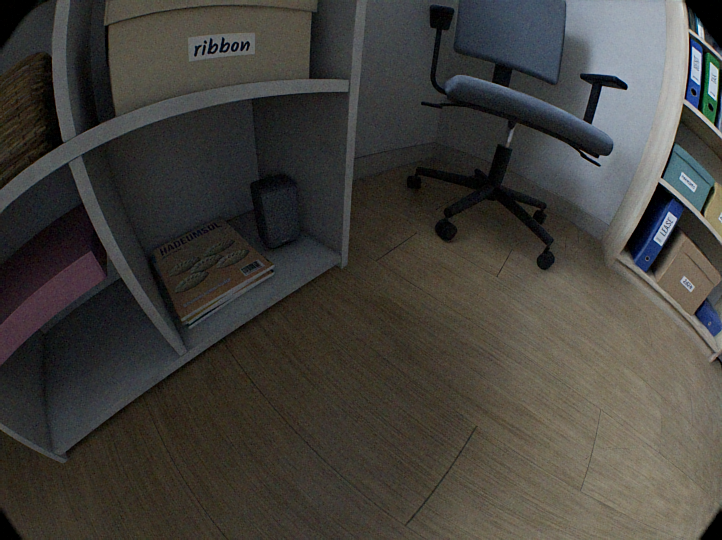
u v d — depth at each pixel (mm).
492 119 1004
